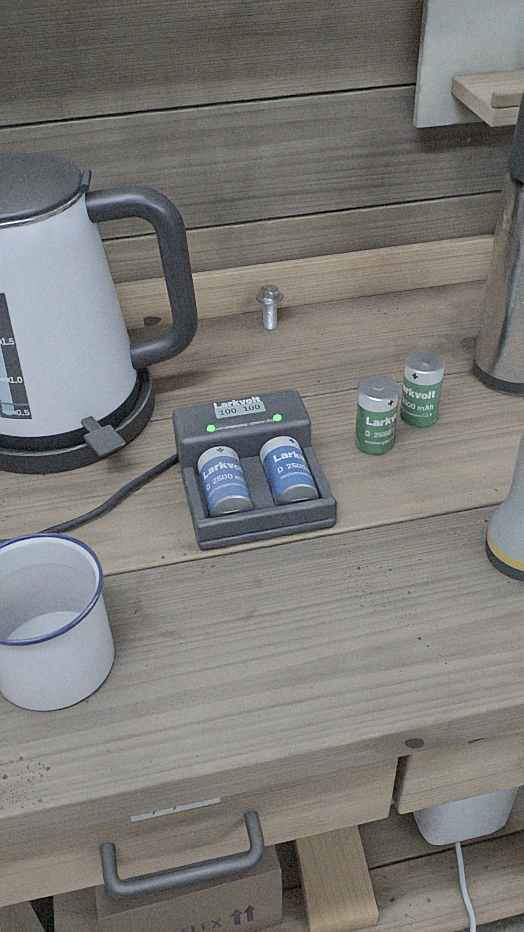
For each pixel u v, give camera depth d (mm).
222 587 624
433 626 592
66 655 518
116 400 729
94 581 558
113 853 572
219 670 570
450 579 624
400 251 894
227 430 676
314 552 647
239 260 878
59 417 699
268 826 612
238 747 527
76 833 558
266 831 616
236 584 625
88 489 705
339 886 1121
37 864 574
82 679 541
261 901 1057
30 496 701
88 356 687
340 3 737
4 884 583
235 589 622
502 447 731
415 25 763
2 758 525
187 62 741
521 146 653
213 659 577
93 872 600
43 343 660
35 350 661
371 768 589
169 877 558
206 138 788
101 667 553
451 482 701
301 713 544
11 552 556
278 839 629
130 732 537
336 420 765
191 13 716
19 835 516
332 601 611
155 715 546
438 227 904
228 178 818
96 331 685
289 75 768
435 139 839
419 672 565
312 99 786
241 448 685
